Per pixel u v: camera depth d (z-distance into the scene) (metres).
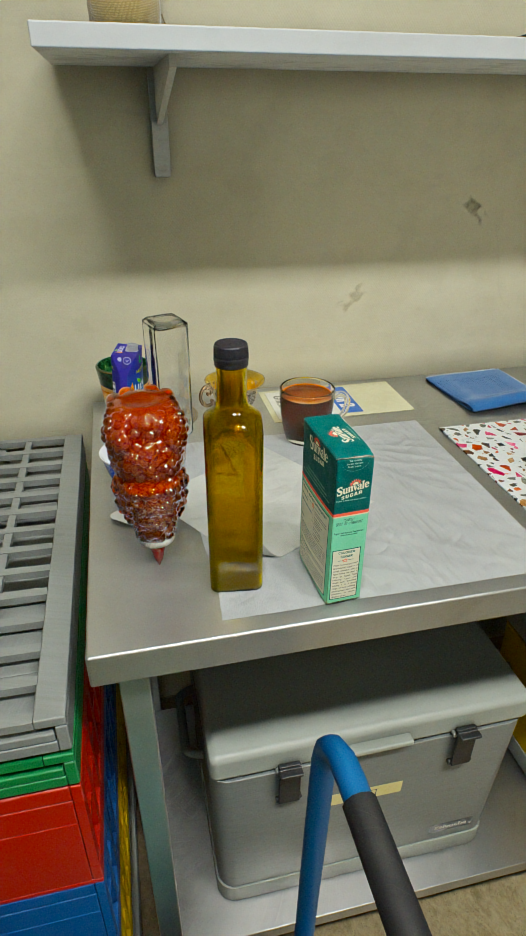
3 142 0.859
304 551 0.670
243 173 0.949
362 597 0.643
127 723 0.660
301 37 0.635
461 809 1.095
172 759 1.317
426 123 0.972
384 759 0.952
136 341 1.042
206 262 1.003
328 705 0.941
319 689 0.967
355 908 1.076
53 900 0.722
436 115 0.970
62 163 0.888
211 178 0.942
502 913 1.181
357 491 0.567
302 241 1.021
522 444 0.940
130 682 0.630
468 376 1.164
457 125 0.984
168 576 0.672
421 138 0.982
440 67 0.811
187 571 0.679
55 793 0.626
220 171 0.940
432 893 1.116
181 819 1.205
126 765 1.261
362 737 0.909
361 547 0.605
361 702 0.947
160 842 0.785
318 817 0.619
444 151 1.000
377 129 0.960
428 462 0.893
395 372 1.186
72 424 1.090
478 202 1.055
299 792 0.918
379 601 0.639
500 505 0.796
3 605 0.715
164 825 0.768
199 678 0.987
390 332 1.141
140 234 0.959
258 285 1.041
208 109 0.895
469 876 1.118
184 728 1.062
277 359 1.117
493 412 1.046
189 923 1.051
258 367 1.116
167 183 0.932
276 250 1.019
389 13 0.886
